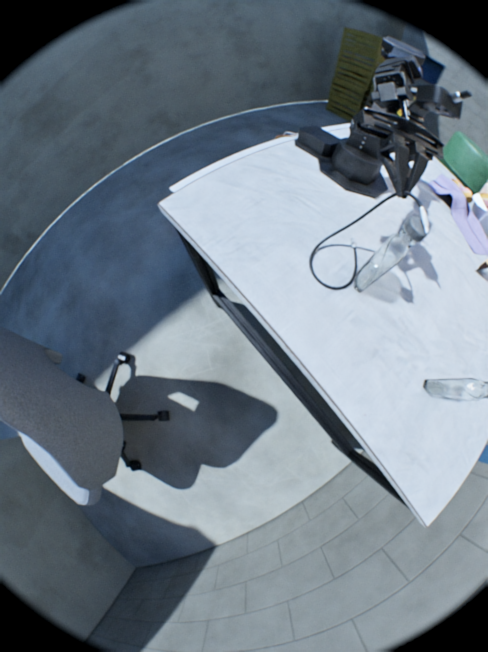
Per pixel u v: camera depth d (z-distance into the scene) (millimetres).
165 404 1037
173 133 1472
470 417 278
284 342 327
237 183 396
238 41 610
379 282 344
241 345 1087
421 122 104
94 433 455
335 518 629
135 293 1161
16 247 1150
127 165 1449
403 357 316
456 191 351
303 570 429
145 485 941
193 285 1157
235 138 1458
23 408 234
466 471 248
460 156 548
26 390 264
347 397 308
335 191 389
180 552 830
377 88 114
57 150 810
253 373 1059
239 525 885
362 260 353
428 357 313
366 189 382
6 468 527
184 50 575
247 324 877
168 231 1239
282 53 843
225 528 881
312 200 382
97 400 543
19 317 1178
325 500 790
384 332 326
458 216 379
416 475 267
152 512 900
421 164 147
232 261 356
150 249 1217
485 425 267
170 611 320
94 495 508
